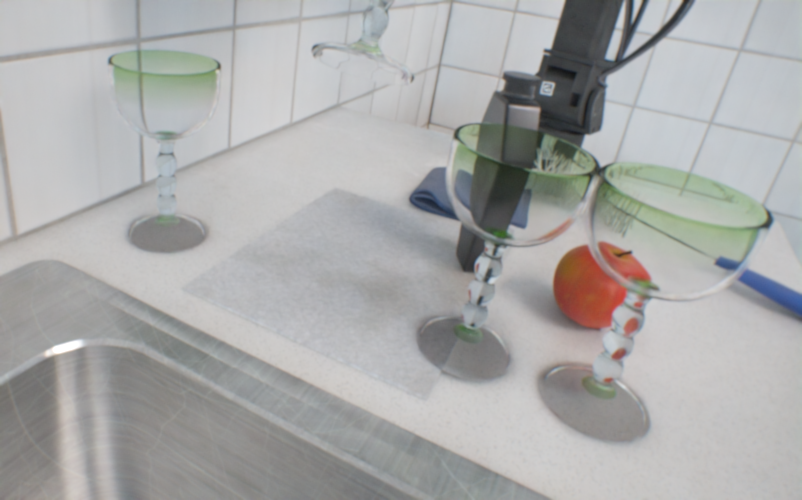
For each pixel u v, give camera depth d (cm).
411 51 120.3
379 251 52.8
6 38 42.3
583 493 31.2
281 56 76.6
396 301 45.8
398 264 51.1
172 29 57.2
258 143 75.9
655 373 41.3
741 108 113.6
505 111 43.9
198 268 47.4
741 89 112.5
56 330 38.2
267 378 36.3
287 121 83.3
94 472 41.5
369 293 46.4
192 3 58.5
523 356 41.5
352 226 56.8
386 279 48.6
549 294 49.6
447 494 30.0
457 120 143.6
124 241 49.9
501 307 47.0
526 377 39.4
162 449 39.7
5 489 35.8
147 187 60.2
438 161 77.3
